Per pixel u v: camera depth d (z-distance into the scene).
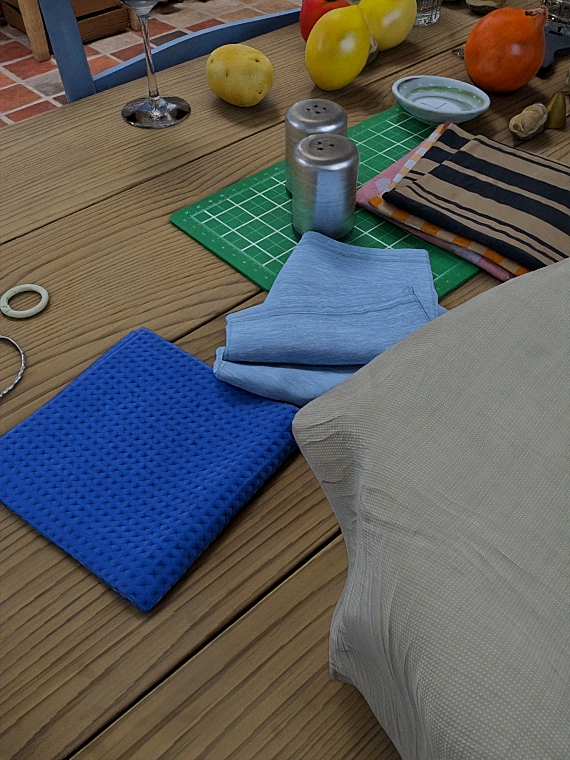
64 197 0.612
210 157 0.657
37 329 0.498
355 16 0.700
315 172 0.509
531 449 0.267
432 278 0.519
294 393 0.432
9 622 0.353
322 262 0.522
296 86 0.756
